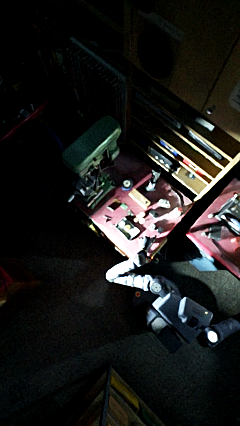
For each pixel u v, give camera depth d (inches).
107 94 58.27
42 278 96.80
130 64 47.02
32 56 75.72
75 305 93.98
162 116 54.10
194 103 41.72
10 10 62.63
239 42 29.16
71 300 94.48
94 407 69.95
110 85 54.07
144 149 71.95
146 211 70.97
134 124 64.52
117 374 84.59
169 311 53.90
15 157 111.20
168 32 34.89
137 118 61.12
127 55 44.66
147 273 96.88
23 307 93.99
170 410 84.56
